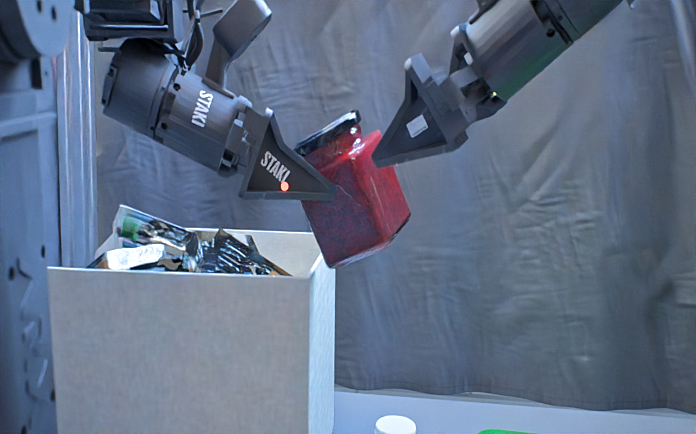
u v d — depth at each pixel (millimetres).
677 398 879
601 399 871
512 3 423
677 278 867
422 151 438
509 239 896
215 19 932
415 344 921
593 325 865
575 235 864
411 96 427
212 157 508
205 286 567
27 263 270
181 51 515
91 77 924
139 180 951
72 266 927
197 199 962
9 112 254
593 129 847
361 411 858
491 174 895
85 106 909
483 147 894
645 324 871
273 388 571
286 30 911
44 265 287
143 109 492
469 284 913
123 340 580
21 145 264
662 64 843
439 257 899
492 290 909
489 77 439
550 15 421
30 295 271
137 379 583
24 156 267
